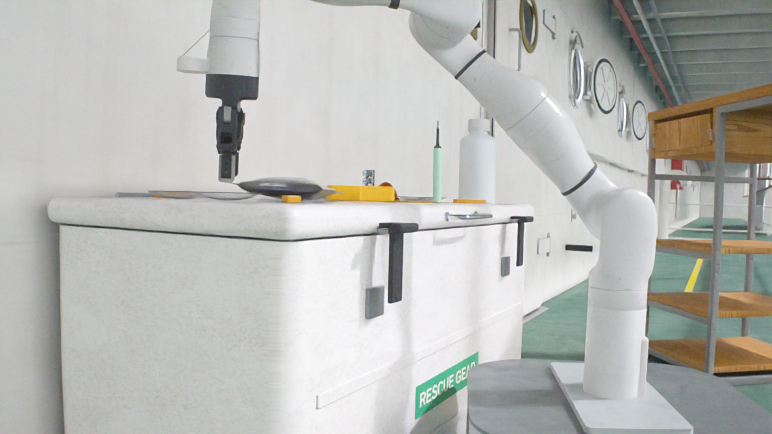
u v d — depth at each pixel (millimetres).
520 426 869
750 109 2053
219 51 851
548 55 3495
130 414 885
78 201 917
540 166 994
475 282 1296
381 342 953
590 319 992
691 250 2169
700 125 2119
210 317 805
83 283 927
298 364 774
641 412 898
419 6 897
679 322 3190
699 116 2125
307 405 788
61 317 959
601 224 959
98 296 911
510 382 1084
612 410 908
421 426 1093
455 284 1201
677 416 879
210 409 810
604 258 958
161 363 851
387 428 981
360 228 867
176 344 836
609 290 964
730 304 2219
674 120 2288
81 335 933
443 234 1141
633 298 955
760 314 2084
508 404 965
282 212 737
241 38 854
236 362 787
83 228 924
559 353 2516
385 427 975
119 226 878
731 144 2045
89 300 921
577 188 1007
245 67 862
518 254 1424
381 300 931
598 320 975
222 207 781
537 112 942
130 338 879
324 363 819
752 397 1924
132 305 875
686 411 929
